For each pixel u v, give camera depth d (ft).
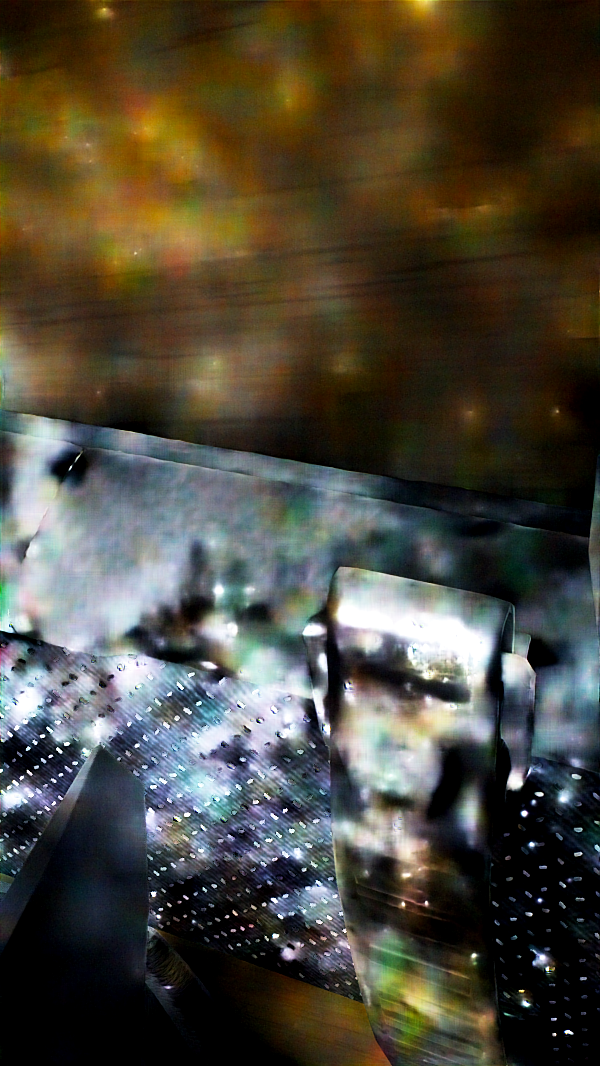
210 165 0.547
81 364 0.672
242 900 0.743
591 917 0.593
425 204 0.514
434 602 0.493
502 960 0.656
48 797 0.761
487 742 0.500
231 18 0.495
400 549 0.578
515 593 0.548
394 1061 0.691
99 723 0.672
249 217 0.557
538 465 0.583
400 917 0.569
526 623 0.539
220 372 0.631
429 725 0.510
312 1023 1.146
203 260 0.586
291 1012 1.150
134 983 0.655
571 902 0.592
